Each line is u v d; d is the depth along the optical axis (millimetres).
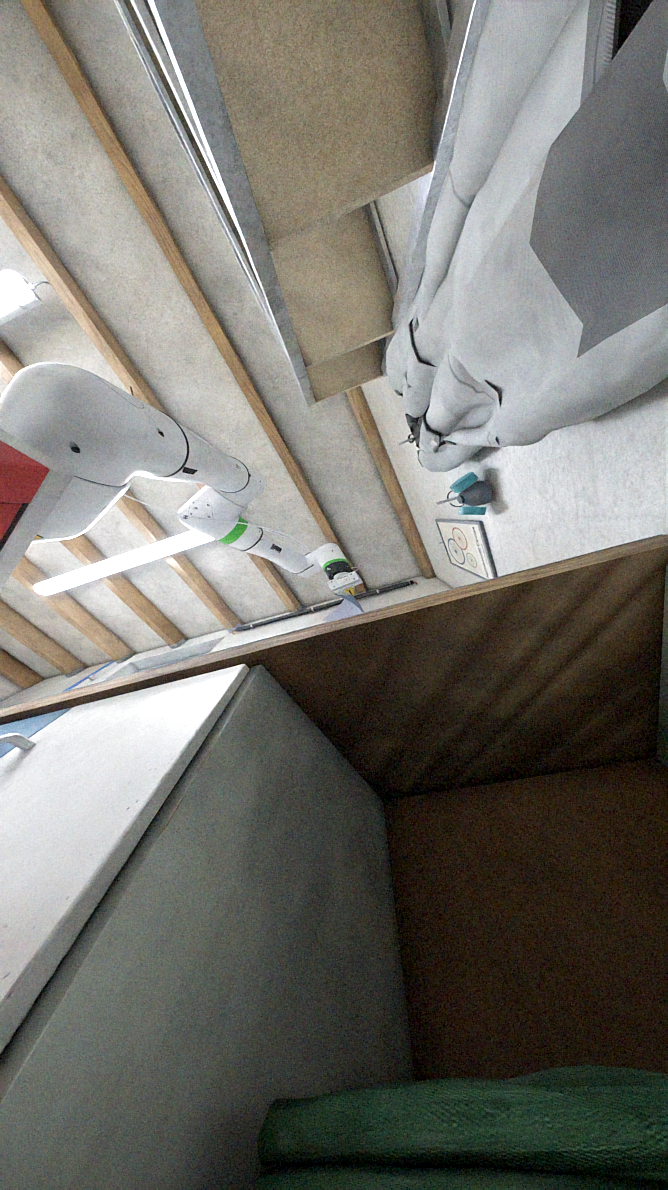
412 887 434
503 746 487
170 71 320
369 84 342
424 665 394
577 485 444
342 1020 244
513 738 476
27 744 327
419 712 444
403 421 1068
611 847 409
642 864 384
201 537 1720
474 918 384
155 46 312
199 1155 135
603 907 360
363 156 368
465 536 1003
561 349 277
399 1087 131
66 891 150
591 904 365
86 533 1938
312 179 377
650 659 388
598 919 352
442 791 557
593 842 420
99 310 1383
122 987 137
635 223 180
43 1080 108
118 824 182
